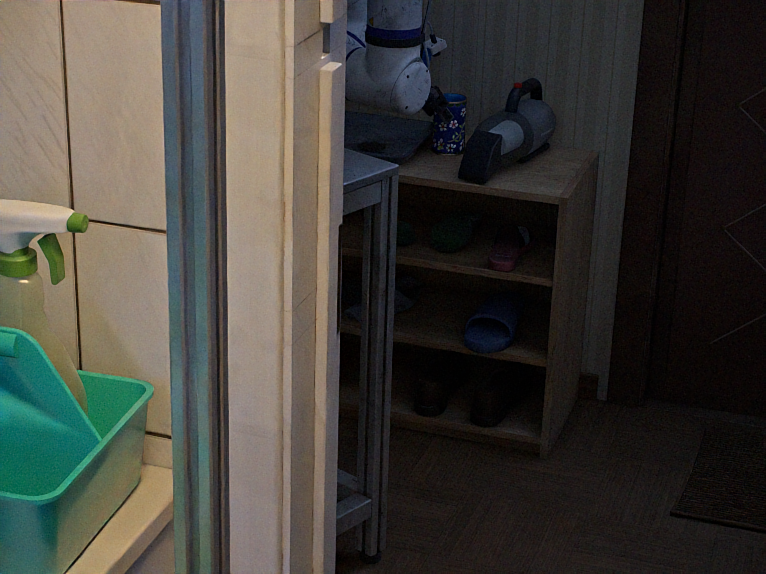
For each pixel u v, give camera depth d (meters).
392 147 3.267
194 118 0.660
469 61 3.319
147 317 1.471
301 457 1.501
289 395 1.448
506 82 3.310
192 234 0.686
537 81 3.235
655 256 3.342
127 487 1.456
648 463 3.257
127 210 1.436
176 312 0.697
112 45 1.379
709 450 3.300
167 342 1.475
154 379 1.495
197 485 0.734
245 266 1.401
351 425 3.368
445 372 3.482
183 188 0.677
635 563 2.920
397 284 3.453
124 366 1.500
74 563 1.370
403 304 3.381
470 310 3.389
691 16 3.176
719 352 3.411
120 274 1.463
